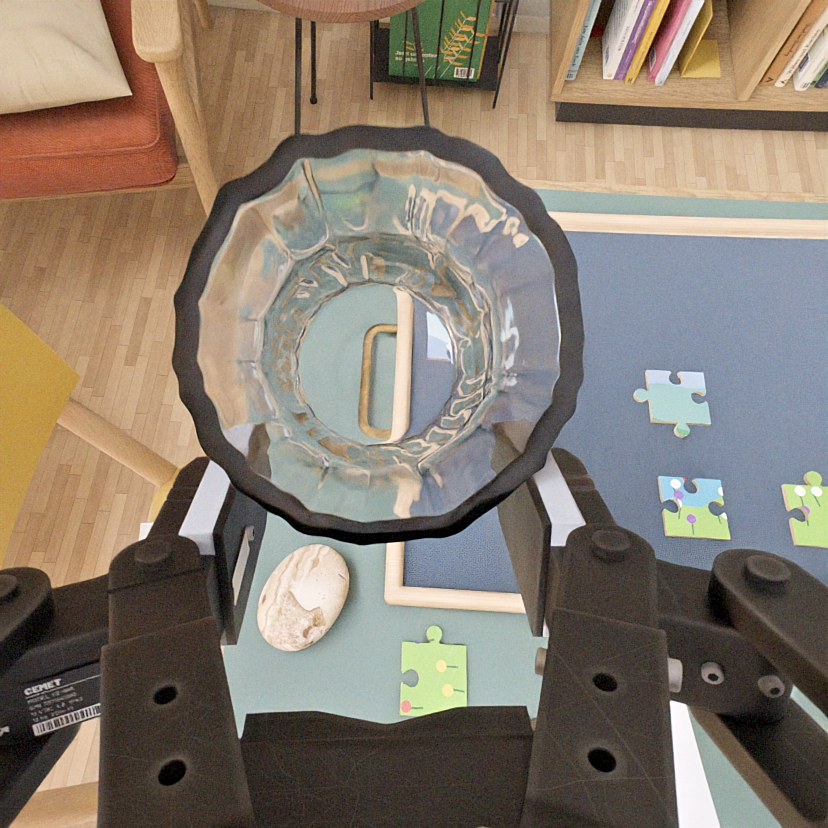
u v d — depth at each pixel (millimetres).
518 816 66
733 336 631
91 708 98
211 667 74
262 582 536
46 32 1039
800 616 88
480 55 1608
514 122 1708
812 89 1595
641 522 559
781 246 672
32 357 600
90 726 1147
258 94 1720
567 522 107
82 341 1430
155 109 1146
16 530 1271
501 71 1619
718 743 99
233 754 65
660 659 75
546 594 112
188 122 1116
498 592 524
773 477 578
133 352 1424
